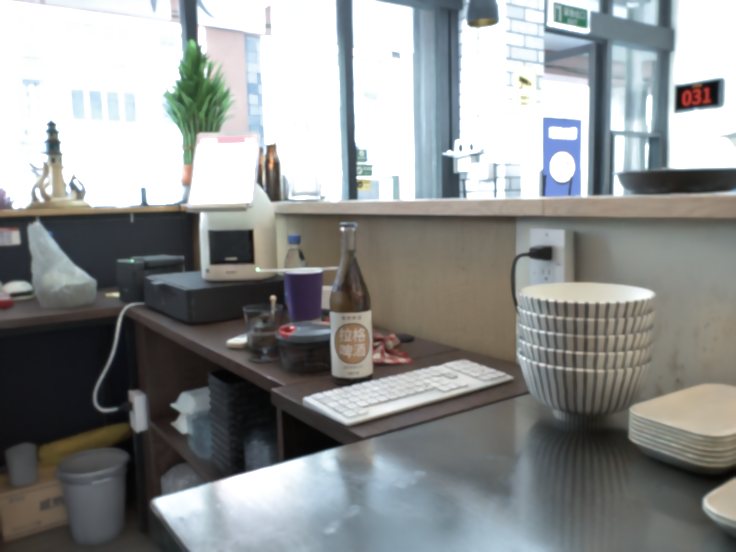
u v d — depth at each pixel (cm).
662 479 73.2
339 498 70.5
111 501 214.3
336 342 111.5
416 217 147.5
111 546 212.5
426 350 137.3
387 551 59.7
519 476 74.9
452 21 374.0
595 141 467.5
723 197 86.5
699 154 489.1
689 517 64.5
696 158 491.2
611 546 59.6
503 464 78.3
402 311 155.1
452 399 103.8
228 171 172.9
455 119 381.9
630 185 101.9
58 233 242.7
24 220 235.4
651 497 68.9
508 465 78.0
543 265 113.6
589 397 86.5
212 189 170.4
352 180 344.4
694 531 61.9
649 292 92.0
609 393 86.1
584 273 110.8
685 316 96.6
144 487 219.4
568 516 65.3
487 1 319.1
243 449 154.9
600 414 88.4
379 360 125.7
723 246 91.0
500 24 351.3
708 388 89.4
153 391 204.7
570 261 111.2
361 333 110.8
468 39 372.3
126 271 209.7
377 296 163.3
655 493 69.8
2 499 215.6
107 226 252.5
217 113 272.6
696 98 482.1
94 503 210.9
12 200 240.3
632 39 466.4
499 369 121.0
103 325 251.1
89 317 201.3
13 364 238.0
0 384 236.1
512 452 81.9
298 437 114.2
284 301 185.9
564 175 356.3
